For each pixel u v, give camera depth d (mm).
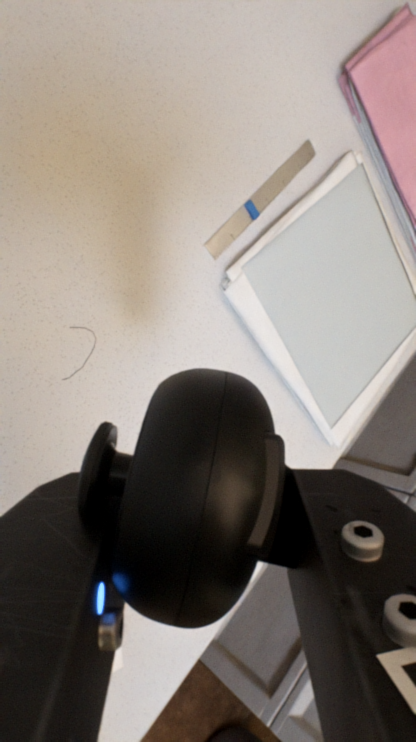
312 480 92
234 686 900
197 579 65
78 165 329
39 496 88
